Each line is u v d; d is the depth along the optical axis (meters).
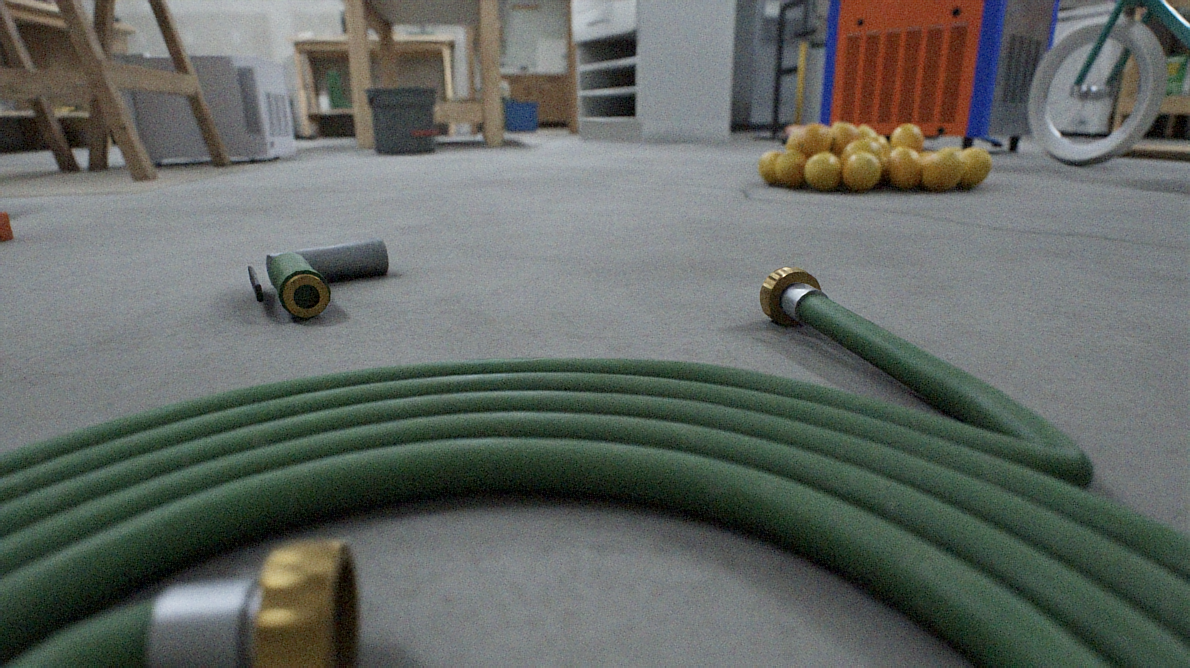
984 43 2.183
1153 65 1.554
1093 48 1.640
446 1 3.707
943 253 0.629
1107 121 4.486
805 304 0.381
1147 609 0.152
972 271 0.554
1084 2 5.147
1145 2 1.560
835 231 0.758
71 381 0.336
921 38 2.331
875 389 0.314
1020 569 0.162
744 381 0.284
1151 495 0.222
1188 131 4.434
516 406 0.264
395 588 0.183
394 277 0.556
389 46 4.450
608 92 3.901
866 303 0.461
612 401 0.262
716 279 0.535
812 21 6.137
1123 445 0.257
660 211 0.937
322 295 0.434
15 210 1.084
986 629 0.146
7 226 0.783
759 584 0.183
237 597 0.139
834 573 0.187
